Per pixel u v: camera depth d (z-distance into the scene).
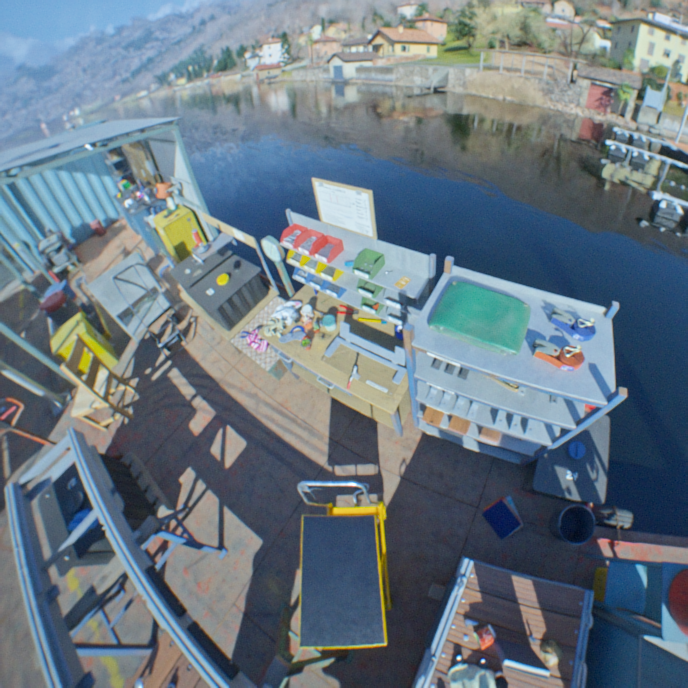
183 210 3.135
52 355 1.700
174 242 2.966
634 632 0.486
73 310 1.797
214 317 2.378
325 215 1.766
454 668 0.487
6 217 2.103
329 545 0.945
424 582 1.087
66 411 1.326
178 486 1.275
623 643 0.473
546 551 1.234
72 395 1.474
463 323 1.233
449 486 1.703
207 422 1.816
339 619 0.631
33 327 1.863
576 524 1.367
